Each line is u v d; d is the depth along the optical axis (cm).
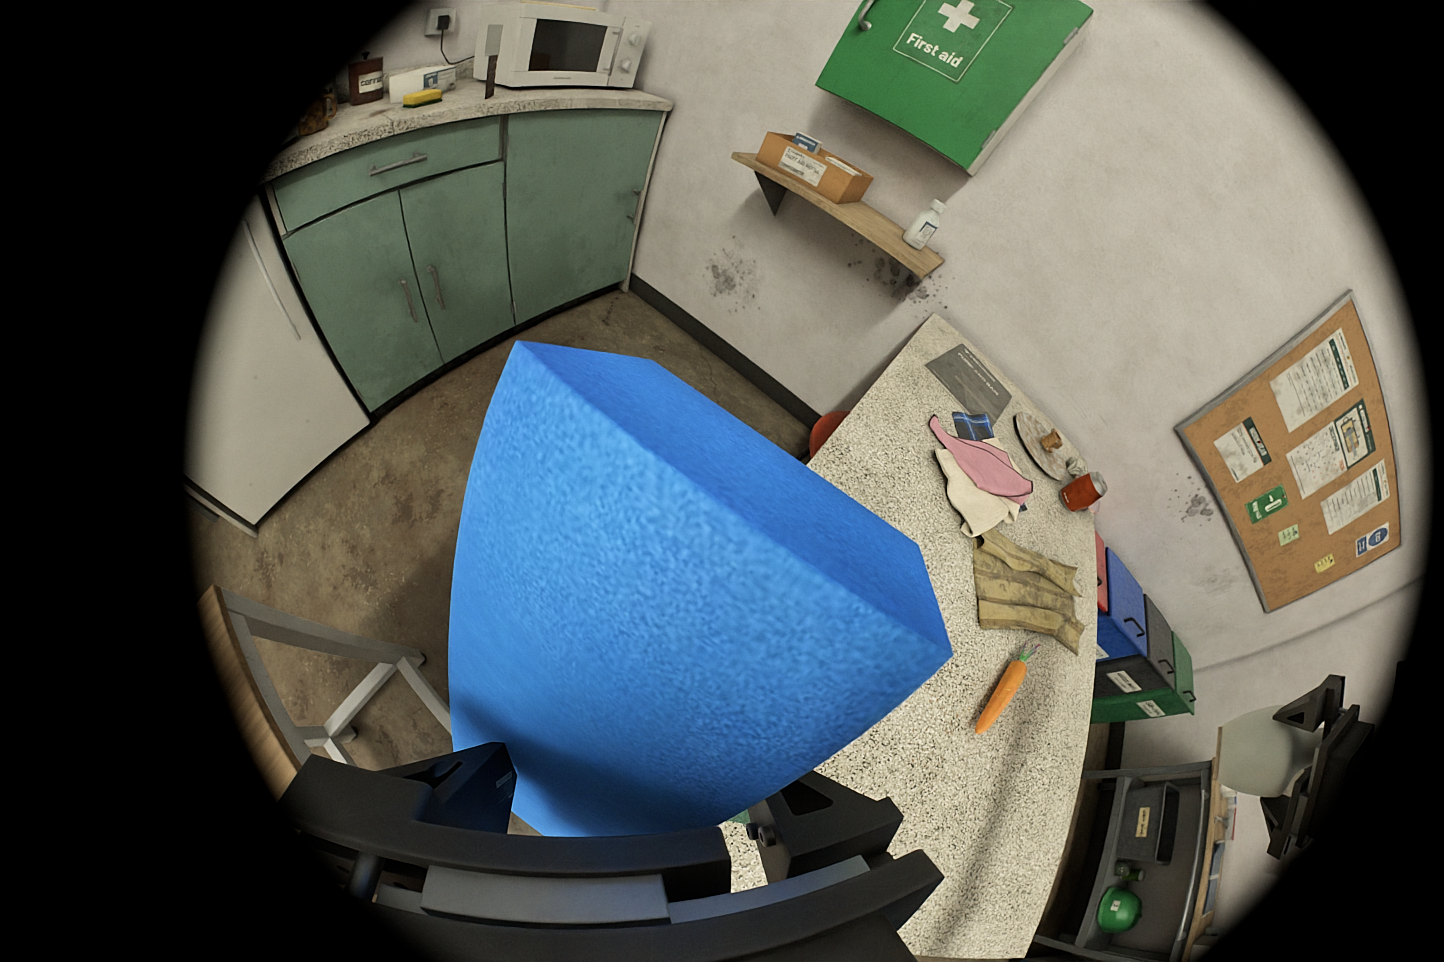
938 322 96.9
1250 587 86.7
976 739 38.3
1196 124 33.9
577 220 99.1
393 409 80.0
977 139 55.8
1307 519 60.3
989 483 62.3
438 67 33.3
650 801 6.3
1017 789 36.2
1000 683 42.6
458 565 5.7
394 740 44.3
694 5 58.2
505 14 32.2
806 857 6.0
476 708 6.9
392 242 48.0
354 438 68.7
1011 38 36.6
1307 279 35.2
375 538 63.6
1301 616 73.3
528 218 81.8
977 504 60.5
